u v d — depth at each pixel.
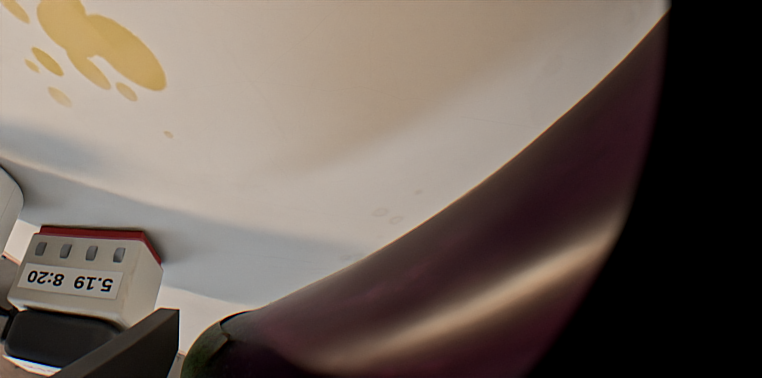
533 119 0.111
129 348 0.075
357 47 0.116
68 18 0.135
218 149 0.152
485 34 0.102
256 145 0.147
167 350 0.086
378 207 0.151
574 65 0.096
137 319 0.173
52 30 0.139
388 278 0.055
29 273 0.191
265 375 0.065
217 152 0.153
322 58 0.121
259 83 0.132
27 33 0.144
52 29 0.139
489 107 0.114
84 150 0.170
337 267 0.182
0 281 2.727
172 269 0.212
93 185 0.182
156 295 0.192
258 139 0.145
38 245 0.202
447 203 0.142
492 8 0.098
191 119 0.147
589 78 0.096
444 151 0.128
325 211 0.159
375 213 0.154
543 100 0.106
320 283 0.073
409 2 0.105
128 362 0.074
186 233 0.188
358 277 0.062
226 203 0.169
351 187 0.148
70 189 0.188
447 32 0.106
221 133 0.147
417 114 0.123
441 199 0.141
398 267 0.055
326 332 0.059
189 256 0.200
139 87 0.144
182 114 0.146
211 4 0.121
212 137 0.149
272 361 0.066
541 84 0.104
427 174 0.136
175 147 0.156
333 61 0.121
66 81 0.151
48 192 0.194
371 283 0.058
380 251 0.065
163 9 0.126
